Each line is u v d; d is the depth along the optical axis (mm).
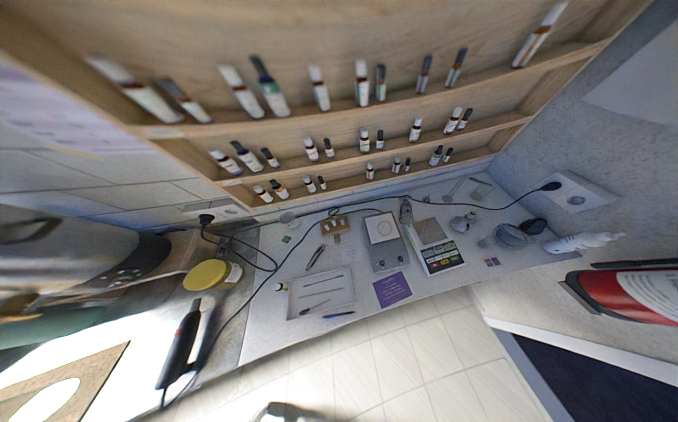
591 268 678
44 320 564
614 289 535
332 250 714
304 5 267
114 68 311
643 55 452
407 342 1237
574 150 633
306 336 555
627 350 689
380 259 619
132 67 339
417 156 698
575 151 632
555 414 1096
